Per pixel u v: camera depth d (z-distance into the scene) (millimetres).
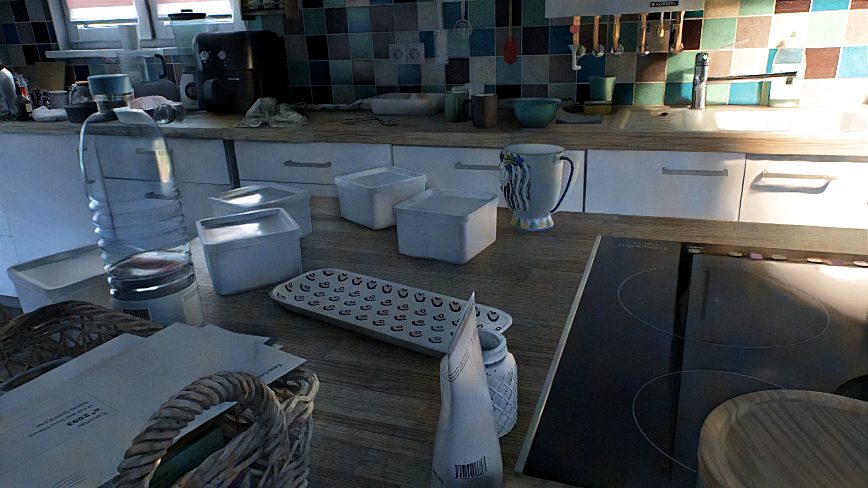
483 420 370
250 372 419
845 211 1572
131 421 372
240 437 362
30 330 538
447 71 2413
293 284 750
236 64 2317
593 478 432
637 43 2152
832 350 581
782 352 581
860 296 685
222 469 346
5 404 411
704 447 305
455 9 2325
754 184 1623
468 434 358
